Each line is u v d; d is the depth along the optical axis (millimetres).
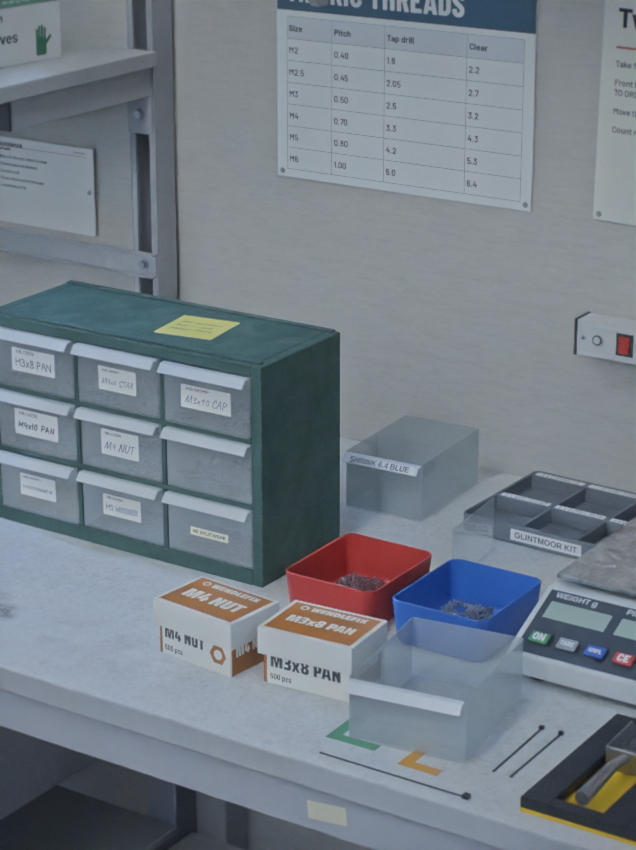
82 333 2373
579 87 2469
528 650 2100
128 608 2282
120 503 2412
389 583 2222
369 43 2605
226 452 2291
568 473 2621
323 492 2401
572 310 2555
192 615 2130
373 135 2638
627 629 2090
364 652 2074
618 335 2489
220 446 2297
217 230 2814
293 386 2309
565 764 1924
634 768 1921
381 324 2712
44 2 2647
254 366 2254
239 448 2285
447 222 2617
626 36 2417
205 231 2825
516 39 2494
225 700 2079
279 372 2281
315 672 2082
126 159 2865
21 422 2462
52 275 2995
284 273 2774
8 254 3029
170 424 2340
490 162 2558
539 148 2520
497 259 2593
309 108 2679
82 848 3010
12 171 2974
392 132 2622
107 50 2732
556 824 1854
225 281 2830
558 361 2585
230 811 3024
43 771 2881
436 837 1910
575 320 2514
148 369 2318
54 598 2307
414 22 2562
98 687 2105
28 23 2632
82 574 2368
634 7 2401
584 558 2192
